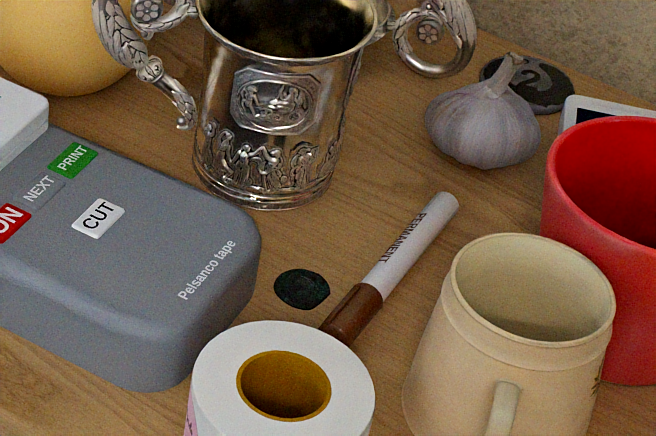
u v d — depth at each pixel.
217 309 0.717
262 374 0.681
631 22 0.919
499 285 0.708
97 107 0.878
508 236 0.686
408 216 0.819
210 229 0.740
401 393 0.717
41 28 0.824
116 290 0.702
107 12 0.771
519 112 0.830
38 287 0.707
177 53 0.926
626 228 0.767
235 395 0.653
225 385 0.657
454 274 0.662
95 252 0.721
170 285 0.707
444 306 0.664
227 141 0.796
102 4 0.769
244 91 0.770
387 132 0.876
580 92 0.920
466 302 0.649
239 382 0.659
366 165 0.851
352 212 0.818
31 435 0.685
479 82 0.842
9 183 0.757
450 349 0.661
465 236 0.809
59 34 0.824
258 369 0.677
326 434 0.639
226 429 0.637
